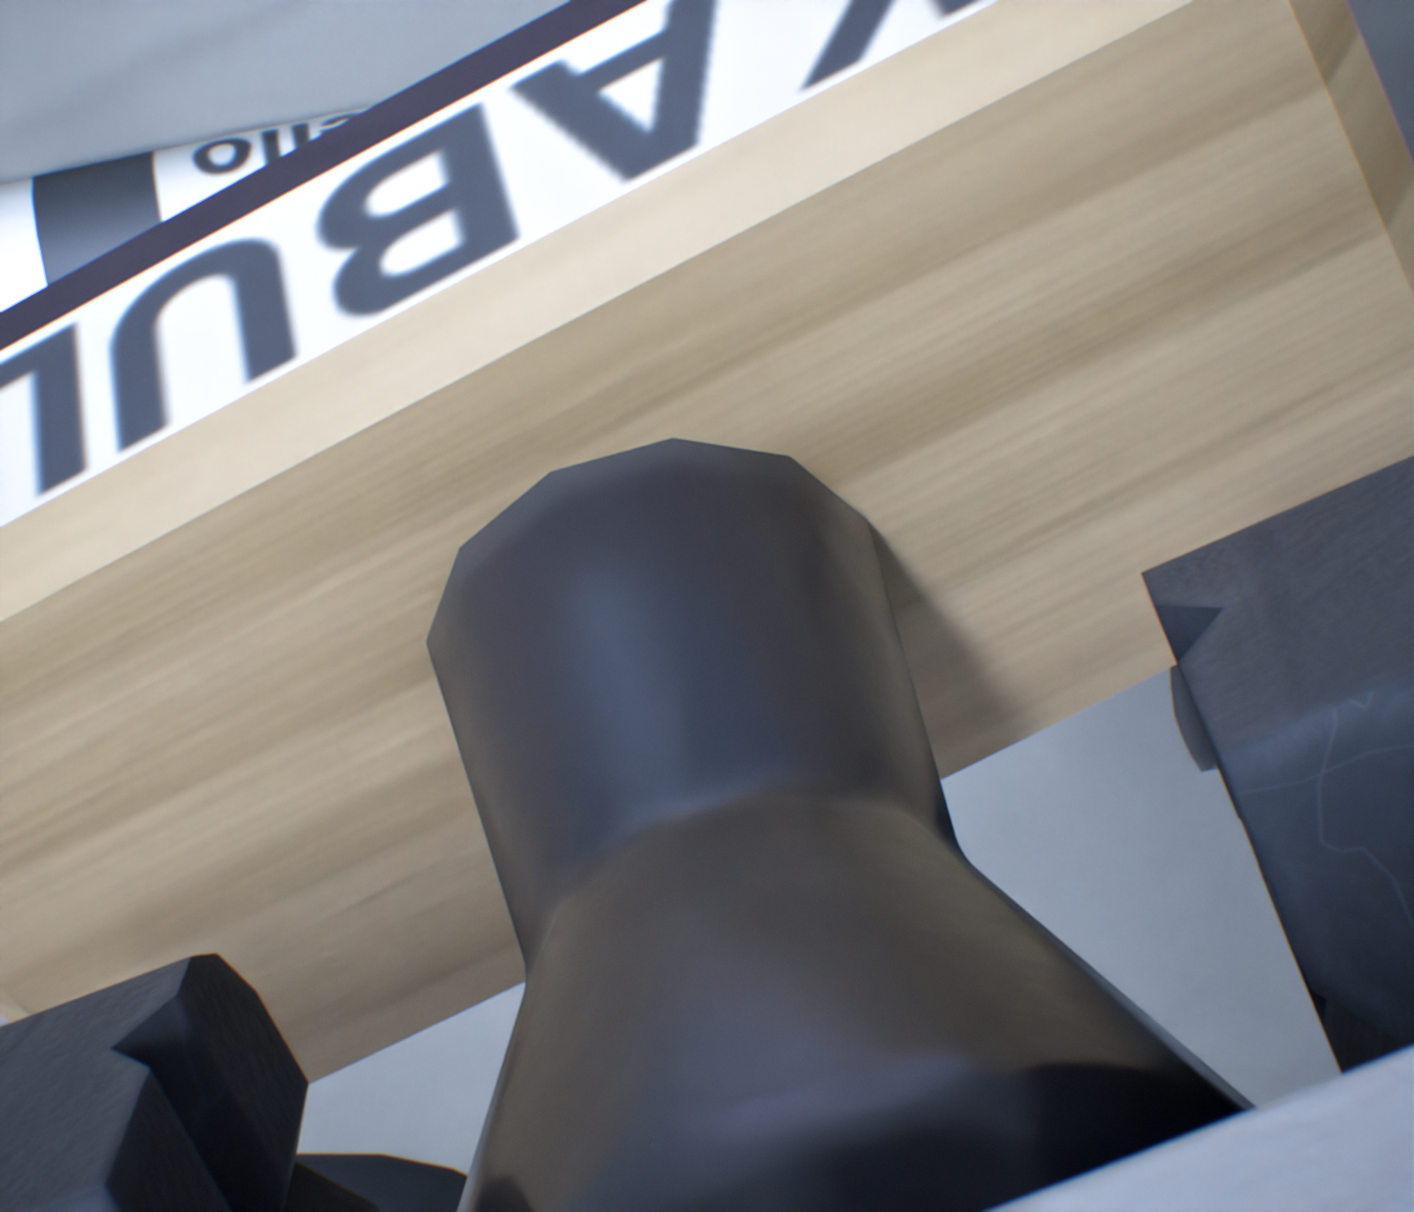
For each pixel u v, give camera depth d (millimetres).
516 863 97
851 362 103
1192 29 97
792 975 81
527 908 96
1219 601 79
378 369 101
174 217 115
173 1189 79
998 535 109
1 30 295
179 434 102
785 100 99
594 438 103
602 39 106
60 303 115
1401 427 109
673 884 88
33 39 296
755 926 84
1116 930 434
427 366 100
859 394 104
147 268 114
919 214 100
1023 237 101
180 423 102
